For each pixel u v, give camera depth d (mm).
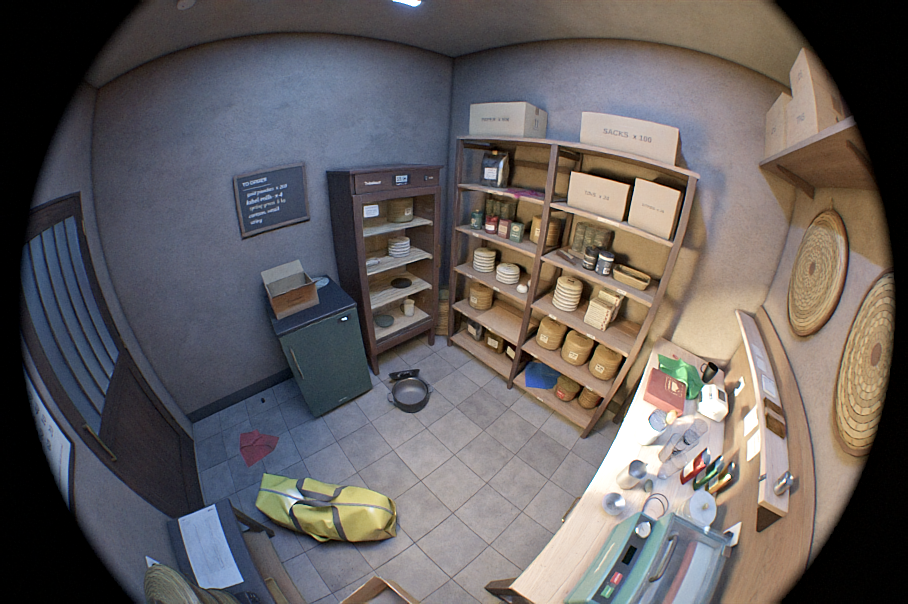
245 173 1217
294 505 965
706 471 571
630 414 969
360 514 996
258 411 1715
